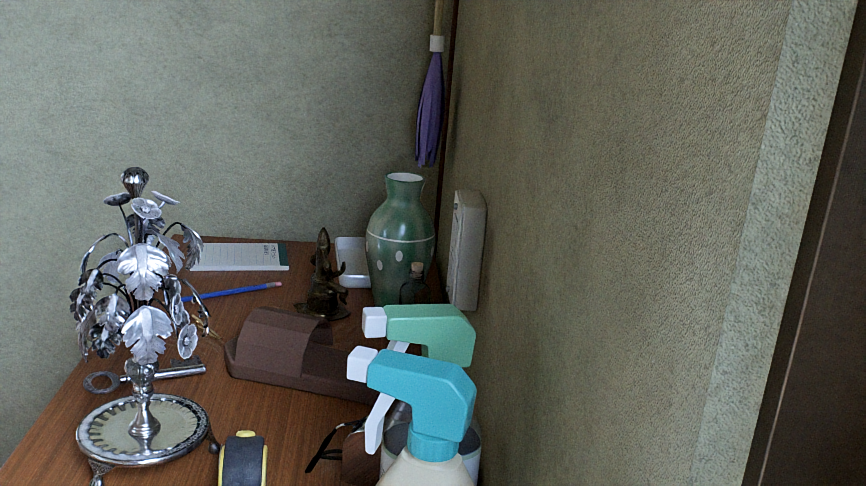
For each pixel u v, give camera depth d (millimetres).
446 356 621
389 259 1064
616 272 416
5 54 1296
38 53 1298
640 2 402
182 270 1205
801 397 289
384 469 648
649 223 372
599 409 431
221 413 848
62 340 1463
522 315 649
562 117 553
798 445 295
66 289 1432
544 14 632
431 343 614
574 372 485
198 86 1330
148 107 1337
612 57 445
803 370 285
